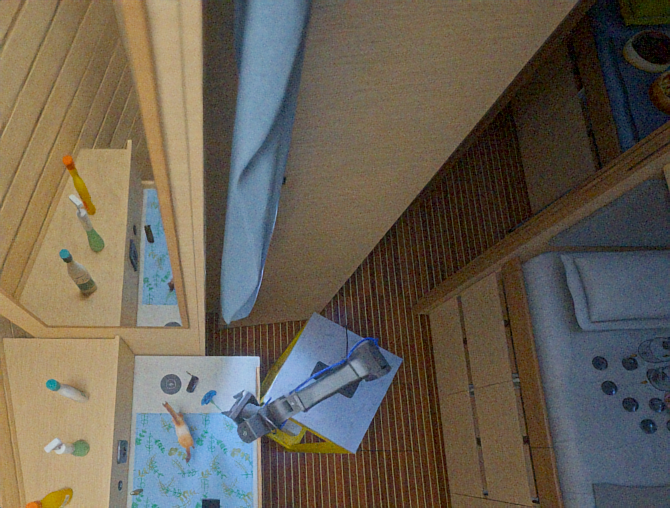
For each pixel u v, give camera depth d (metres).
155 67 0.258
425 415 1.772
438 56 0.608
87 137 0.306
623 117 1.536
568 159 1.750
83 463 0.827
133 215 0.407
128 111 0.282
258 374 0.995
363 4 0.522
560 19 0.572
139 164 0.334
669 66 1.558
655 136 0.891
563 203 1.081
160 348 0.973
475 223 1.976
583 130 1.681
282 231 1.063
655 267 1.093
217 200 1.043
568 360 1.168
